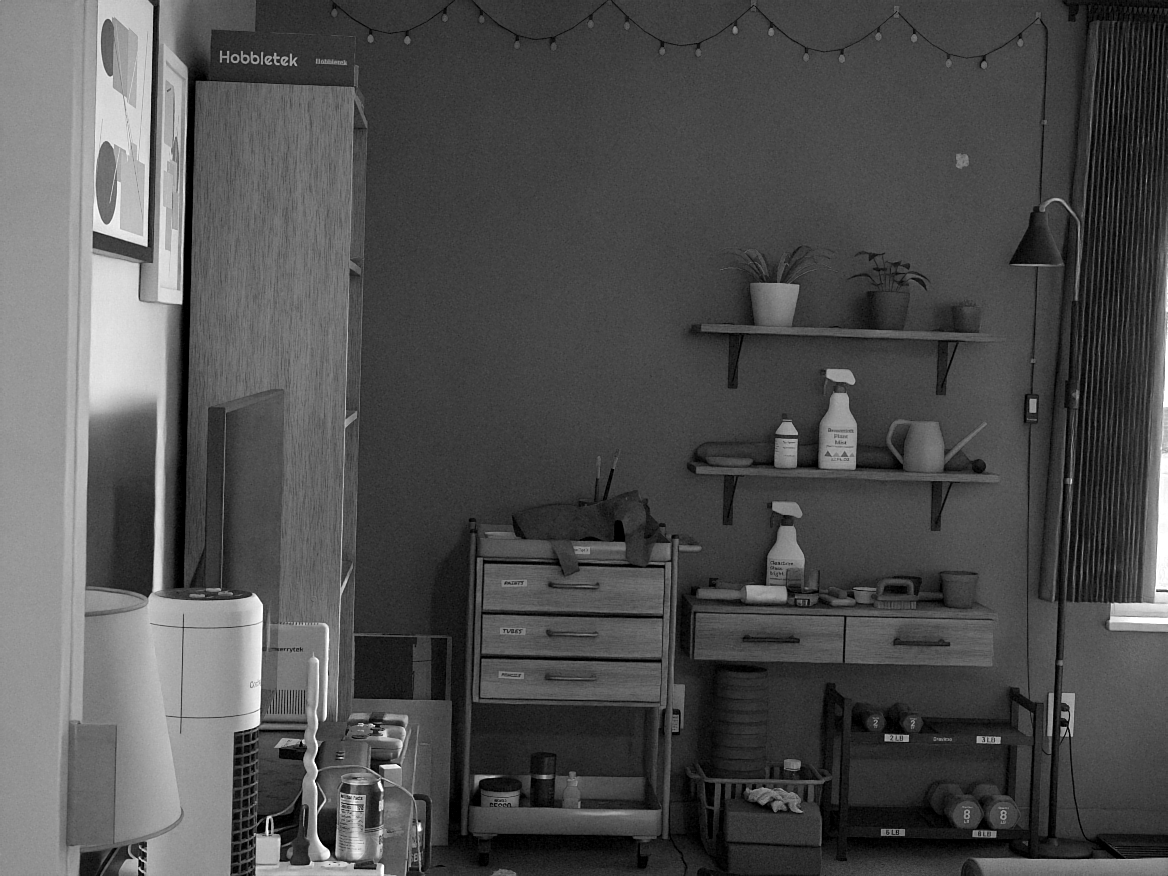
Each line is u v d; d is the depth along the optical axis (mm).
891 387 5224
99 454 2999
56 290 1094
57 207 1091
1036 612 5279
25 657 1102
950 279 5220
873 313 5081
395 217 5122
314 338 3844
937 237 5212
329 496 3861
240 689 2319
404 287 5132
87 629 1701
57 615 1102
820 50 5169
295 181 3827
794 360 5205
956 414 5239
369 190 5114
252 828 2360
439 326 5143
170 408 3745
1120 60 5125
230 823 2320
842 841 5020
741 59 5157
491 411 5162
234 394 3840
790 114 5172
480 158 5128
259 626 2348
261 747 3608
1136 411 5217
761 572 5227
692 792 5245
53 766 1106
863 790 5273
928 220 5209
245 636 2321
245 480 3027
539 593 4774
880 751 5271
